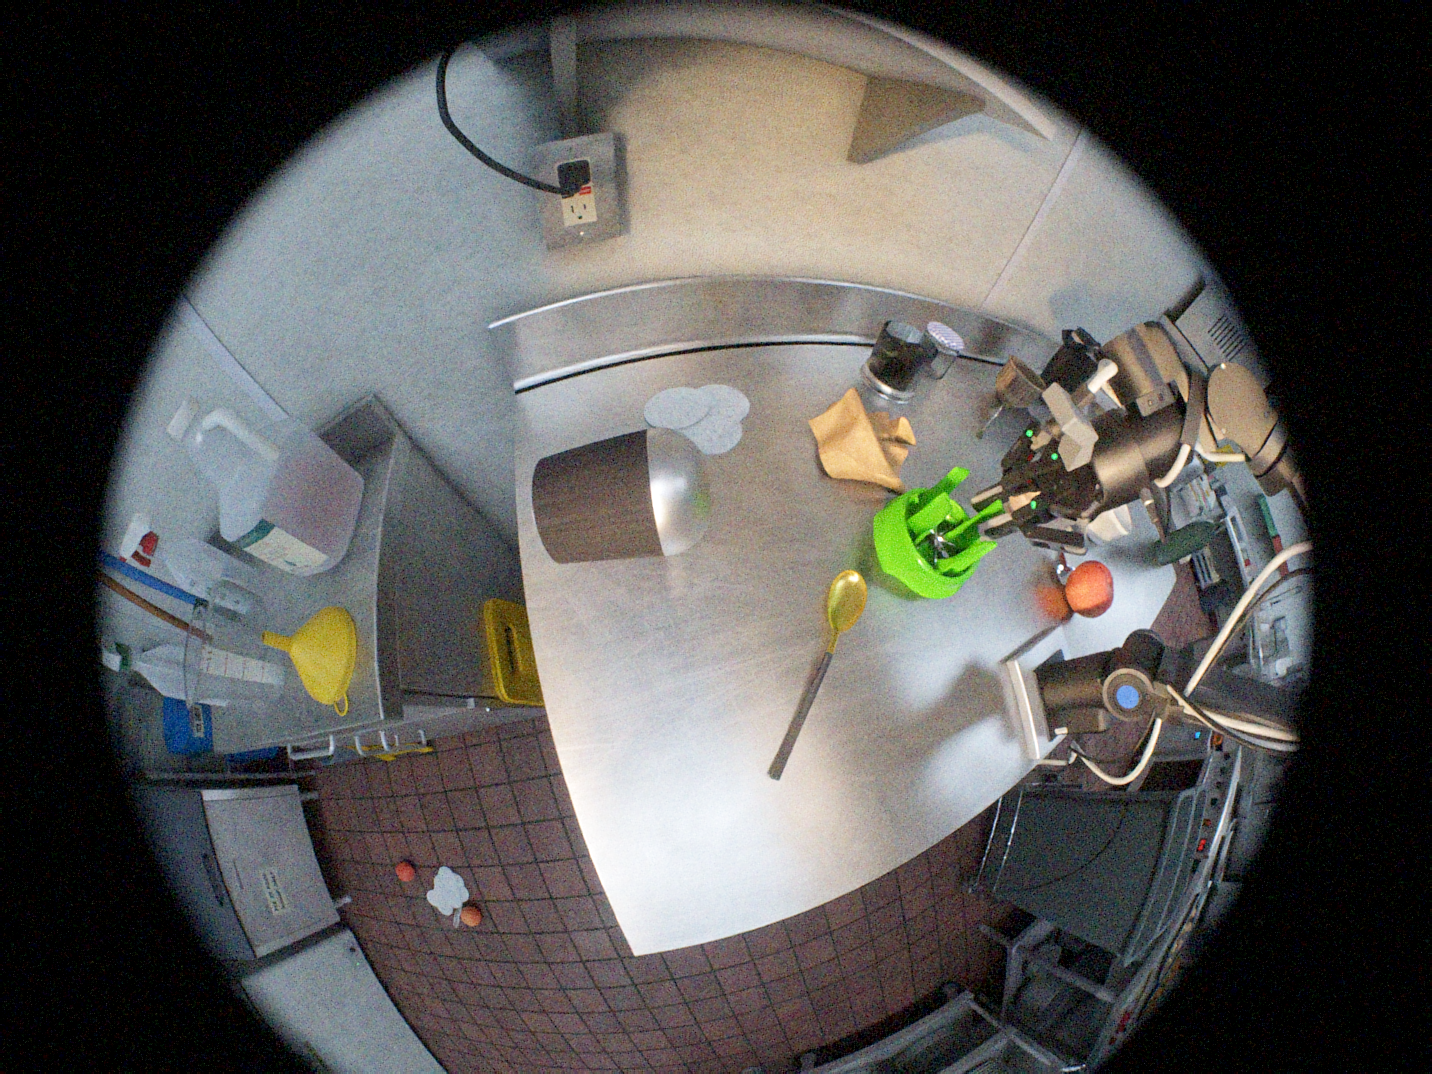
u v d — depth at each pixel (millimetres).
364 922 713
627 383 395
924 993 770
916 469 382
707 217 259
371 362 262
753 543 339
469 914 798
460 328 295
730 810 272
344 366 239
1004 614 335
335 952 473
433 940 768
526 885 917
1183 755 645
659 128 137
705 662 306
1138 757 1036
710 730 290
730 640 313
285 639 207
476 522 635
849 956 871
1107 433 131
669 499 241
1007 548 362
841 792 279
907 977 814
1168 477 100
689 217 255
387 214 112
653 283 318
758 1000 806
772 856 260
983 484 388
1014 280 321
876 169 184
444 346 307
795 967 861
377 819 907
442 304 252
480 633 562
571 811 1016
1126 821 393
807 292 365
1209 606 1405
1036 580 353
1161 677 135
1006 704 305
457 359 335
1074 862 506
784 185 221
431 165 90
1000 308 397
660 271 323
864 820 271
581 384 394
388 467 353
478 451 508
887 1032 699
